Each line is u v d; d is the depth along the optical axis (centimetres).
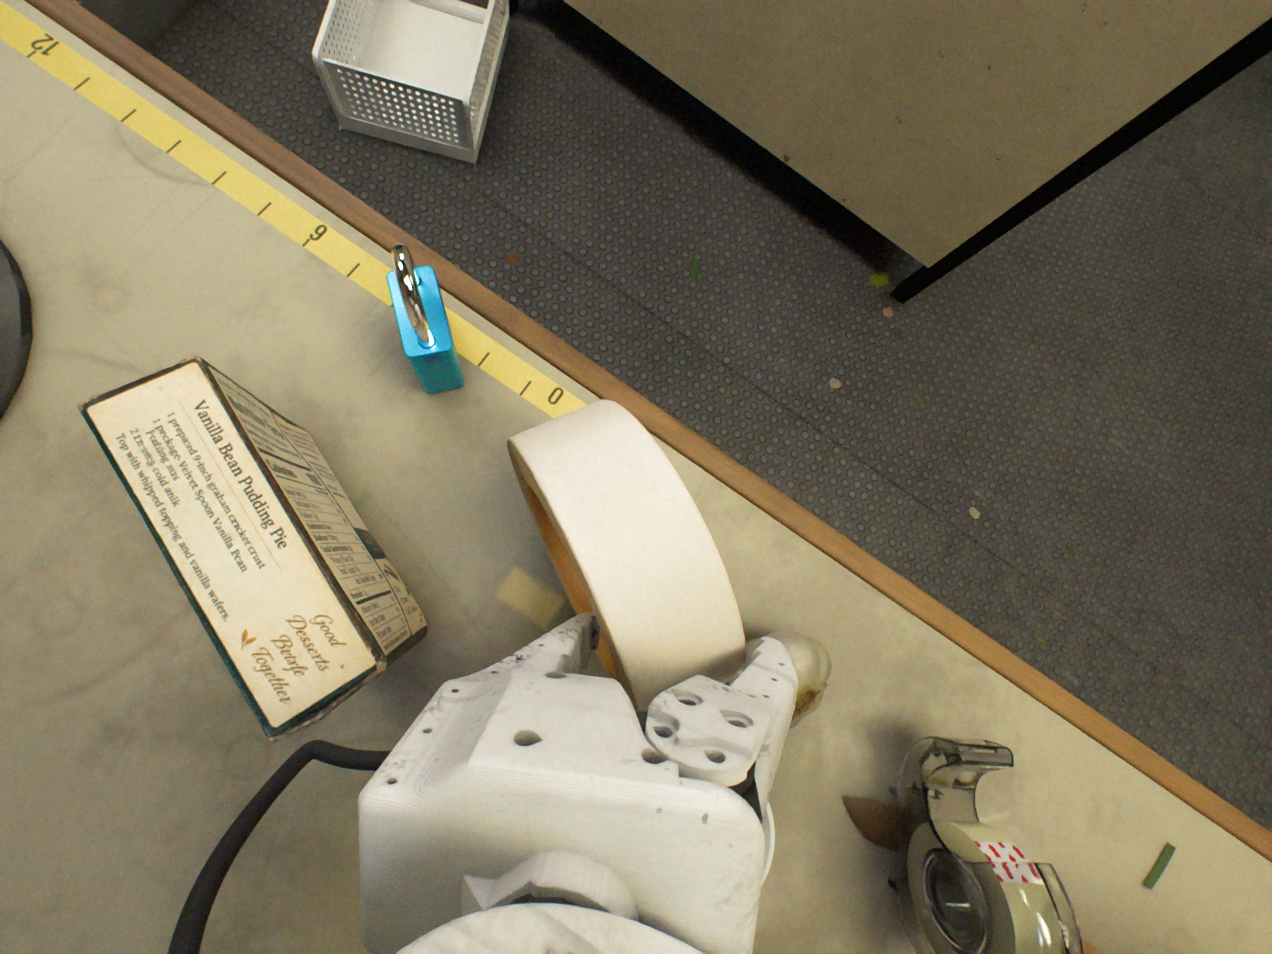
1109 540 140.5
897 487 131.8
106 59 25.7
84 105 25.2
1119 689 133.0
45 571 21.6
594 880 7.8
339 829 21.8
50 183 24.3
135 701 21.3
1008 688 28.4
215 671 22.0
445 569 24.4
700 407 126.1
